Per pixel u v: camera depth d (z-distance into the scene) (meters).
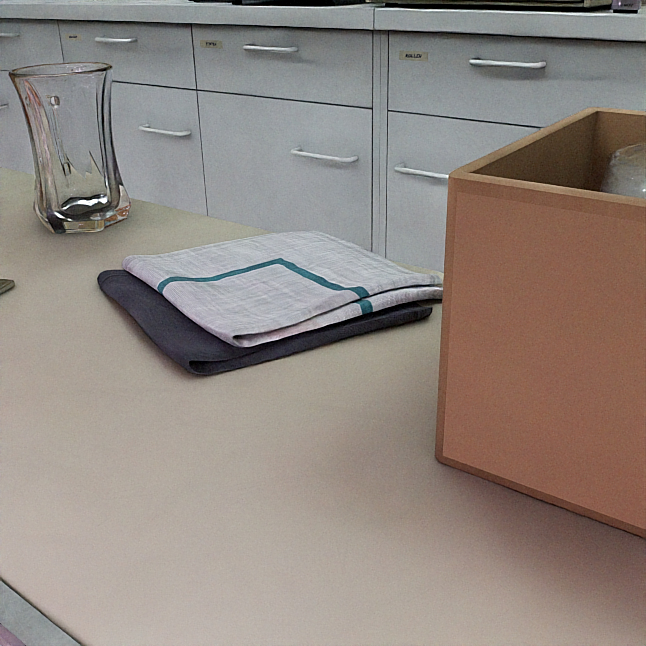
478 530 0.239
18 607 0.212
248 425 0.296
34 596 0.217
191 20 1.785
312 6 1.587
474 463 0.260
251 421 0.298
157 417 0.302
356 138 1.644
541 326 0.226
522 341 0.232
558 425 0.235
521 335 0.231
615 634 0.200
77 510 0.251
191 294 0.382
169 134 1.950
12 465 0.275
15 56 2.320
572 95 1.327
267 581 0.221
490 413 0.248
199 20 1.769
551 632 0.201
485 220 0.224
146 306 0.377
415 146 1.560
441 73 1.467
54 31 2.158
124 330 0.375
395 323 0.370
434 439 0.284
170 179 2.072
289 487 0.260
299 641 0.201
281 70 1.704
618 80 1.270
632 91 1.263
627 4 1.226
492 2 1.358
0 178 0.655
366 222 1.708
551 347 0.226
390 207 1.653
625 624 0.203
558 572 0.221
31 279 0.439
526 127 1.400
